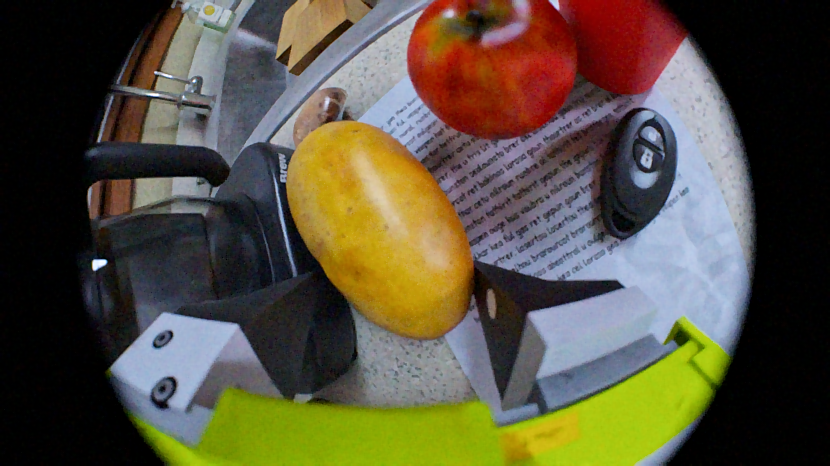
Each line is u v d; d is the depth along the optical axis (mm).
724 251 53
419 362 140
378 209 83
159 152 67
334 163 88
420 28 64
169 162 72
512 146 108
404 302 84
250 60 398
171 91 309
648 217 71
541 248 105
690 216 65
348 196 86
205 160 90
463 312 92
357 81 152
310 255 141
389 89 140
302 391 140
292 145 190
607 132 84
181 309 55
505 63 54
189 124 340
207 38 375
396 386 150
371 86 147
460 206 123
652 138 64
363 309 93
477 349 122
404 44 133
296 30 231
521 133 82
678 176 67
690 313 64
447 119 82
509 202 111
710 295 58
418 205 86
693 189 63
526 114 68
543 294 59
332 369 138
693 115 57
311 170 91
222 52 374
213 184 102
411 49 68
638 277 81
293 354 74
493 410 117
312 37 211
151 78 252
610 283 57
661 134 62
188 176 86
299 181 94
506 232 113
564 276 100
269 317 64
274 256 136
